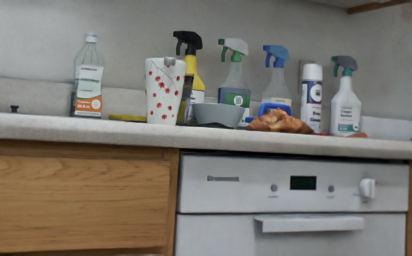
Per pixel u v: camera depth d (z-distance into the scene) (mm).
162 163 1017
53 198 925
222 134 1059
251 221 1116
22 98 1511
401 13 2211
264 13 1912
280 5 1945
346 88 1909
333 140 1182
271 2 1928
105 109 1615
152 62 1161
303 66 1864
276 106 1570
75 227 939
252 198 1113
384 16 2168
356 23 2100
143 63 1699
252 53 1881
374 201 1259
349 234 1229
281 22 1943
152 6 1723
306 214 1180
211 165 1075
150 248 1018
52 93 1548
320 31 2019
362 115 2088
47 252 934
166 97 1154
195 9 1791
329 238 1203
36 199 912
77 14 1614
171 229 1039
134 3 1697
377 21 2150
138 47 1695
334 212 1224
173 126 1019
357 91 2083
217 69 1816
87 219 949
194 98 1623
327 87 2019
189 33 1645
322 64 2015
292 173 1161
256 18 1896
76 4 1615
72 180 941
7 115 887
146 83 1175
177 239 1043
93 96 1511
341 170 1221
